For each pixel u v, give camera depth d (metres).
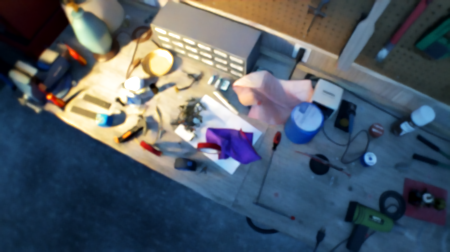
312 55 1.027
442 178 0.967
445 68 0.734
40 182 1.816
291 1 0.797
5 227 1.698
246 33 0.971
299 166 0.980
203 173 0.967
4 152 1.887
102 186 1.818
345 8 0.726
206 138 0.998
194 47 1.019
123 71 1.109
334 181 0.962
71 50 1.015
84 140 1.932
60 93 1.051
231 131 1.013
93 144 1.922
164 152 0.991
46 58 0.977
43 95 0.996
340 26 0.797
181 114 1.001
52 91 1.028
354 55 0.743
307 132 0.868
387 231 0.853
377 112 1.059
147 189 1.819
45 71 0.956
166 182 1.838
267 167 0.978
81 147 1.913
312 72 1.097
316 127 0.873
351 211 0.881
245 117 1.043
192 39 0.965
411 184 0.954
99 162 1.877
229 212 1.777
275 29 0.953
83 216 1.744
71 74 1.104
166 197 1.804
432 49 0.648
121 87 1.082
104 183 1.826
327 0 0.693
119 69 1.112
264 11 0.892
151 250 1.683
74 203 1.772
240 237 1.723
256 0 0.860
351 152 1.000
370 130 1.007
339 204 0.934
